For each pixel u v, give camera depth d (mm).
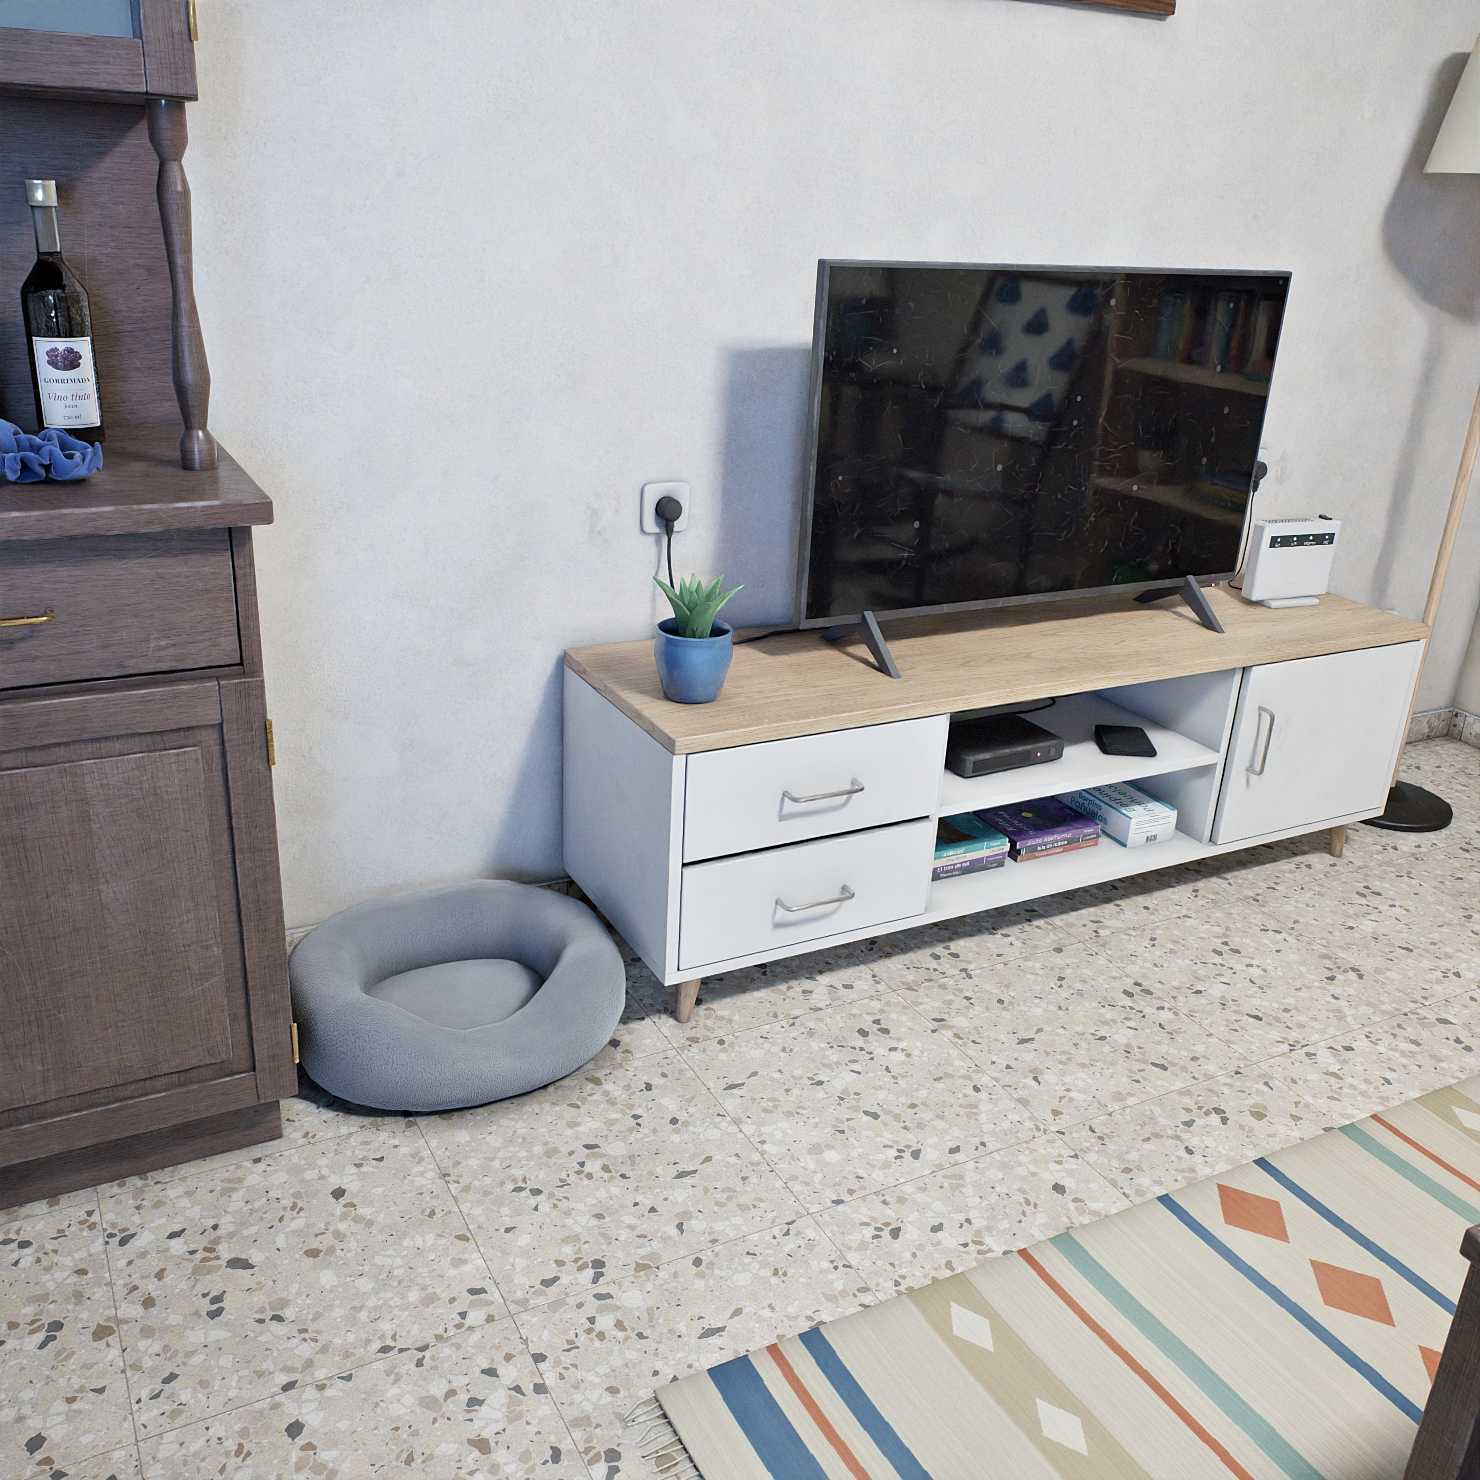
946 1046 2150
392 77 1861
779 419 2323
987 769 2362
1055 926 2520
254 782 1621
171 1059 1698
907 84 2218
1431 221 2886
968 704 2165
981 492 2292
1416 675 2697
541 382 2107
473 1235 1719
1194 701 2562
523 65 1934
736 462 2314
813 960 2366
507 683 2258
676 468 2265
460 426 2072
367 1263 1666
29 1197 1727
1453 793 3196
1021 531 2362
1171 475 2481
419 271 1966
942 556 2301
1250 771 2538
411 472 2061
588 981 2017
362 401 1992
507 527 2163
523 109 1955
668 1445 1450
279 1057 1765
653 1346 1571
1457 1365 1210
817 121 2168
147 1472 1389
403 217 1930
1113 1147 1942
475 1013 2073
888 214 2284
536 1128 1916
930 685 2193
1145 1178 1884
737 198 2151
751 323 2237
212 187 1806
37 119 1668
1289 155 2643
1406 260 2892
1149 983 2353
